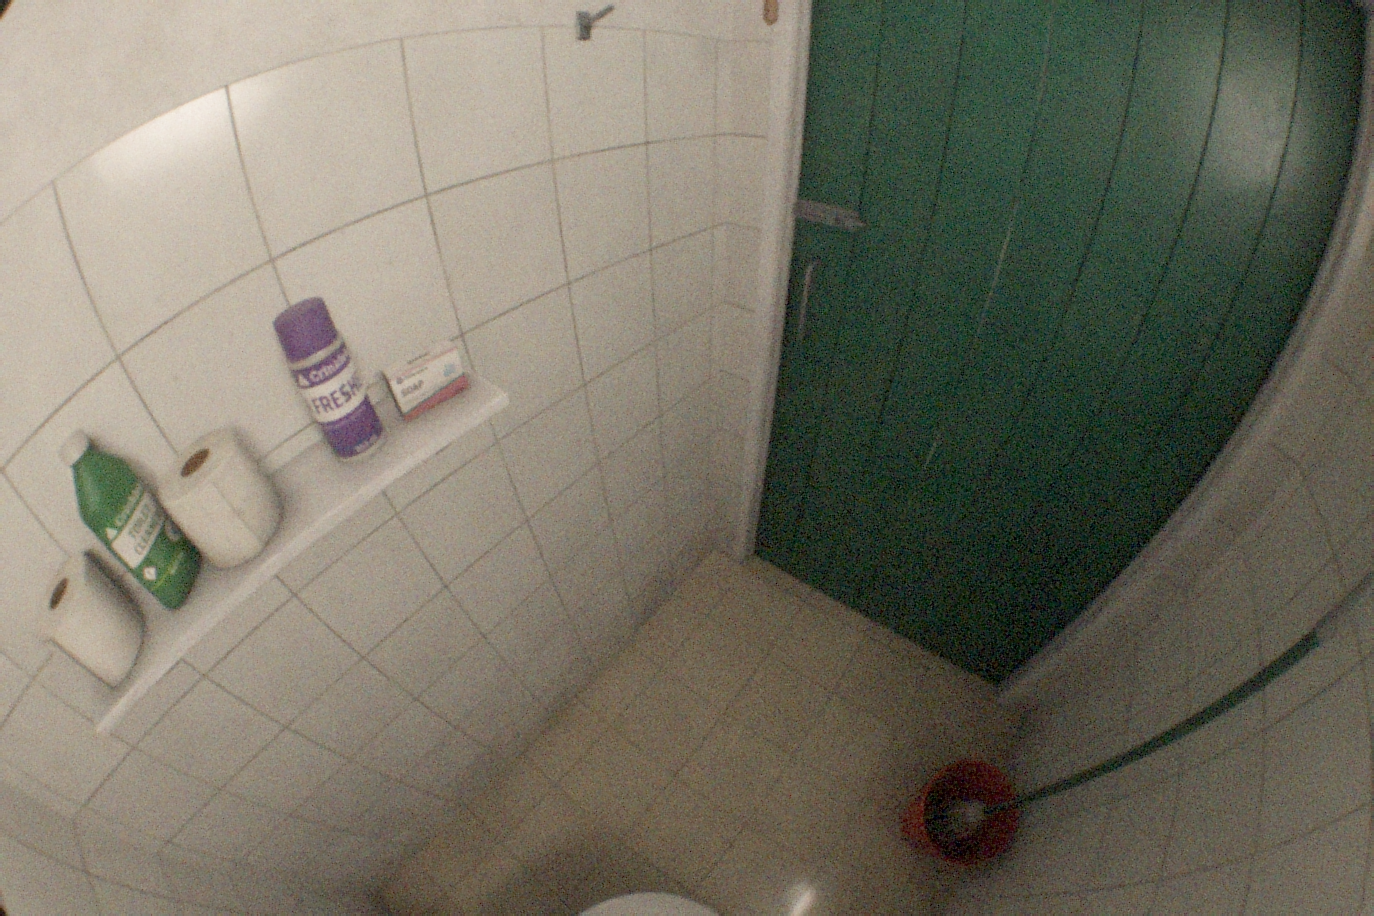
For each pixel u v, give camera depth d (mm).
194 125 197
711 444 1400
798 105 750
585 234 693
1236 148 327
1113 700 796
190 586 294
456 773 974
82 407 195
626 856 1014
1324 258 280
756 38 676
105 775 202
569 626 1162
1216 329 506
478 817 1050
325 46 262
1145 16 304
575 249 691
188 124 191
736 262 1027
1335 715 176
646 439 1102
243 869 426
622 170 685
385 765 746
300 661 527
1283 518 442
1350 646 196
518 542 875
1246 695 295
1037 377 802
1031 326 757
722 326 1163
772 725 1310
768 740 1276
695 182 838
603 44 523
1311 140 203
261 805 477
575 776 1177
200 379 316
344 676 609
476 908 846
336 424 403
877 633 1534
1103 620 895
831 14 615
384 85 341
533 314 685
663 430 1147
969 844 929
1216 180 384
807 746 1258
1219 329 502
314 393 373
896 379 1015
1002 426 907
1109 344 669
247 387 369
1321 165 210
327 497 400
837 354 1075
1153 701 640
